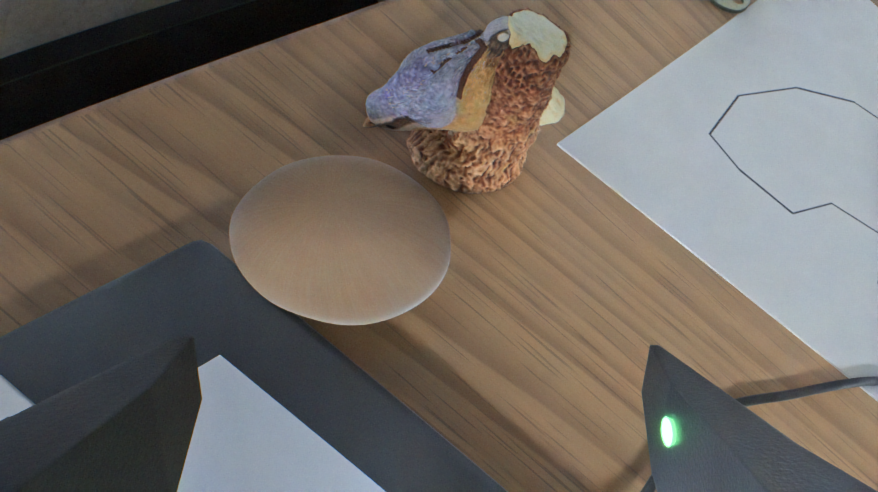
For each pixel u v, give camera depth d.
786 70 0.359
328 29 0.268
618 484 0.240
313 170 0.199
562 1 0.319
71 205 0.213
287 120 0.248
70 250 0.208
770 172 0.326
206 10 0.607
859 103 0.372
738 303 0.290
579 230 0.275
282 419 0.200
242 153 0.237
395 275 0.202
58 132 0.219
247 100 0.245
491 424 0.232
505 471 0.228
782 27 0.371
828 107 0.361
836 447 0.281
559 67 0.235
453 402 0.230
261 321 0.208
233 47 0.636
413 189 0.212
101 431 0.077
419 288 0.210
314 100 0.254
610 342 0.260
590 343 0.257
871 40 0.398
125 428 0.081
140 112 0.230
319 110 0.254
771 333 0.291
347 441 0.204
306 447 0.199
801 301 0.302
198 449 0.190
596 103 0.303
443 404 0.229
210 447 0.191
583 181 0.284
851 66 0.382
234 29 0.628
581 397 0.247
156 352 0.092
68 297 0.203
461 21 0.293
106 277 0.209
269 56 0.255
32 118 0.551
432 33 0.285
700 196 0.304
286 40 0.260
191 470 0.187
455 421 0.228
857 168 0.351
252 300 0.209
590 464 0.239
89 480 0.076
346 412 0.206
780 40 0.367
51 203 0.211
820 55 0.375
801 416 0.280
